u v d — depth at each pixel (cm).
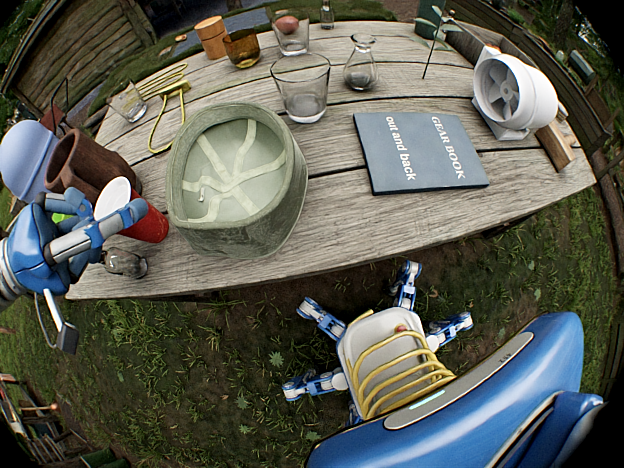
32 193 59.9
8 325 112.5
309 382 63.3
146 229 27.0
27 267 8.2
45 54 104.8
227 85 42.4
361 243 28.1
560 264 76.3
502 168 28.7
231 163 33.1
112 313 104.0
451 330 62.1
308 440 73.1
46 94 174.8
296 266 28.2
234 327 95.8
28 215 8.6
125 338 98.1
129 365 92.3
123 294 29.7
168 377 89.1
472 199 27.9
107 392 85.3
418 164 29.2
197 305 101.0
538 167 27.6
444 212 27.9
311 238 29.1
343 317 92.3
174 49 135.7
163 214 34.3
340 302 94.6
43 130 58.5
